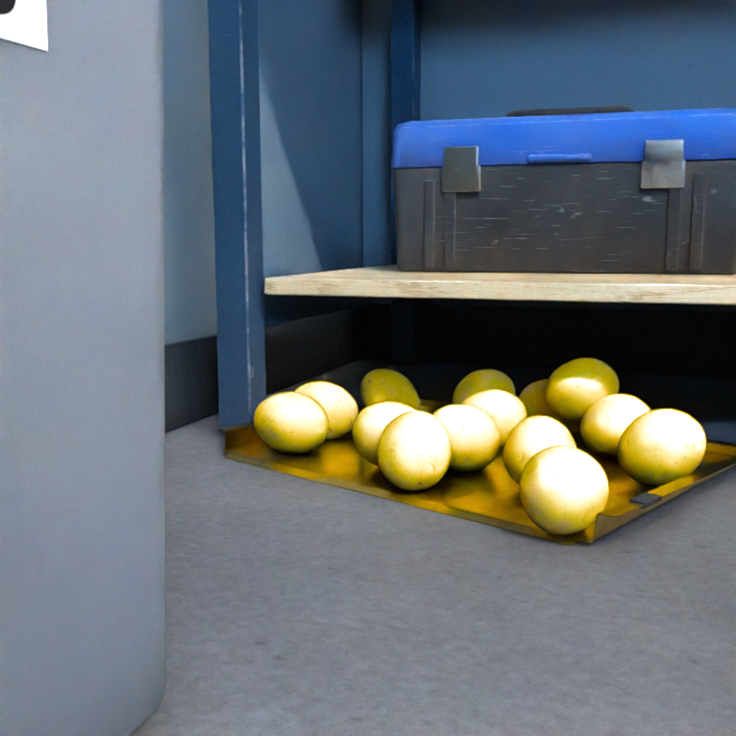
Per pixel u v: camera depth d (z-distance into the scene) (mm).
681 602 539
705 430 1007
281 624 511
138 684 396
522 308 1491
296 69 1297
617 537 654
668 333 1414
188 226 1042
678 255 975
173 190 1008
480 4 1453
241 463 870
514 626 507
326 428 886
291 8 1272
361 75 1544
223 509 725
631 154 970
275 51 1231
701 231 958
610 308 1447
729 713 414
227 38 903
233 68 905
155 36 374
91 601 360
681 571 588
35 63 308
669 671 454
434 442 750
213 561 610
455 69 1482
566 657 470
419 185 1047
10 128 299
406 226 1061
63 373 333
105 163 348
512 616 520
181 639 492
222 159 924
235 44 900
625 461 769
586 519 633
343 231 1500
